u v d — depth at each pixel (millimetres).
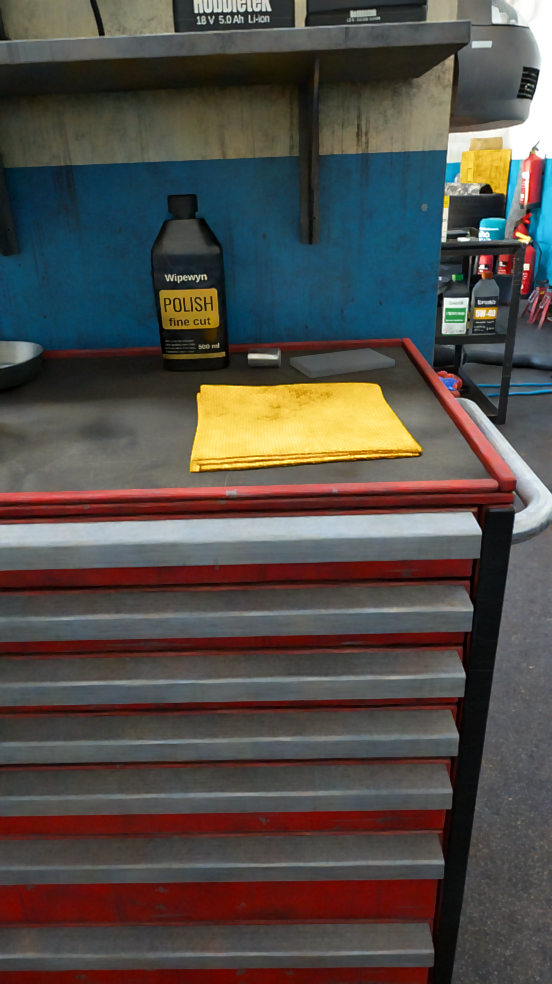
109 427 651
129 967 706
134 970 762
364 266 892
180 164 841
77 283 905
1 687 544
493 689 1568
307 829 657
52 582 535
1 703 549
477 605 540
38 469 563
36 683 544
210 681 540
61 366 871
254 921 724
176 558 488
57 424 665
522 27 3414
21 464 574
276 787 600
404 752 568
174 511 508
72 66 615
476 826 1246
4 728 588
